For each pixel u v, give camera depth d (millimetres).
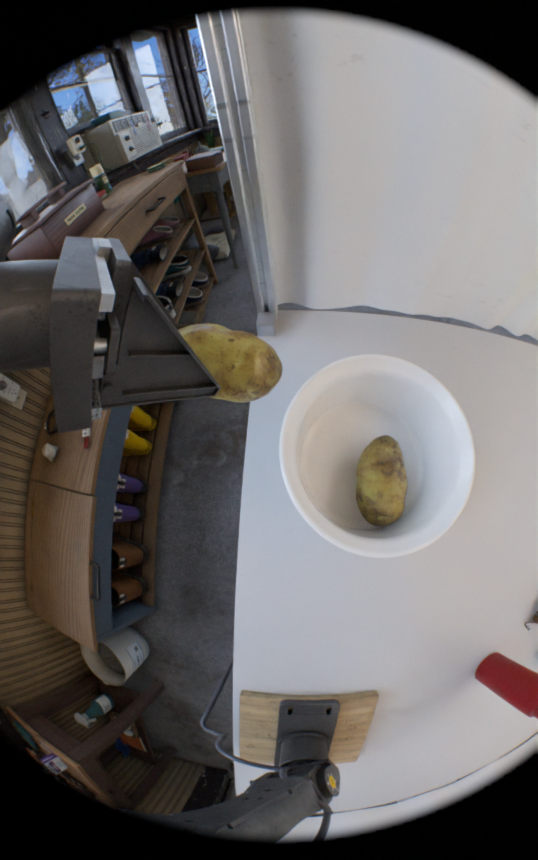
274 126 131
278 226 260
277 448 315
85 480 592
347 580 255
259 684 210
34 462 626
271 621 243
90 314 66
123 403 127
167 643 794
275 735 161
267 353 178
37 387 656
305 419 258
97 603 520
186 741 535
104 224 446
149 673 725
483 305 316
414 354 347
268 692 204
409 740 132
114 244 91
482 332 356
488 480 274
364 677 202
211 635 810
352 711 171
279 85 80
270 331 361
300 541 275
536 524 237
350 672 208
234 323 1321
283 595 254
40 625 466
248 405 1145
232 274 1480
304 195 208
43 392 688
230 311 1356
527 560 221
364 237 259
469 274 270
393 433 303
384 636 223
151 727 562
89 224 471
